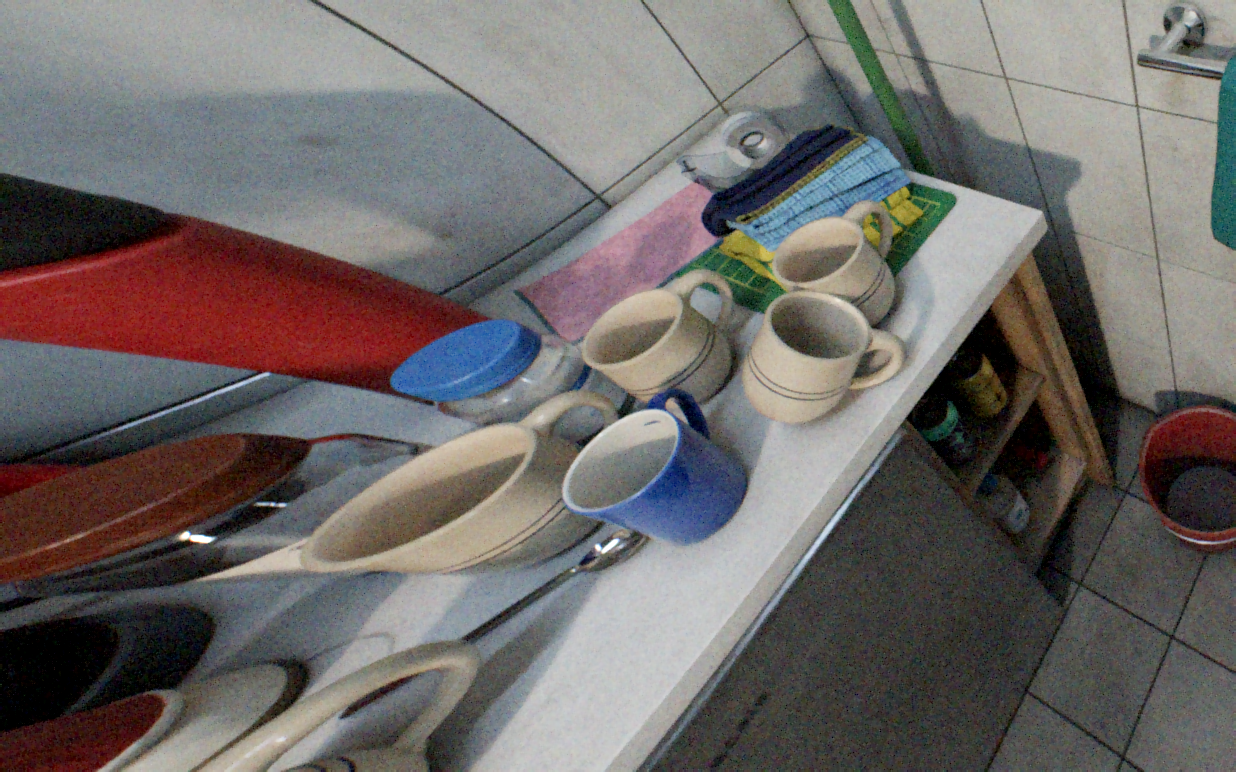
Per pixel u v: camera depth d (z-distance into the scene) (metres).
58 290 0.542
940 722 0.891
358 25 0.679
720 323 0.653
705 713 0.515
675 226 0.806
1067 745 1.138
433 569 0.506
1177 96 0.751
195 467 0.505
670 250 0.773
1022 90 0.878
